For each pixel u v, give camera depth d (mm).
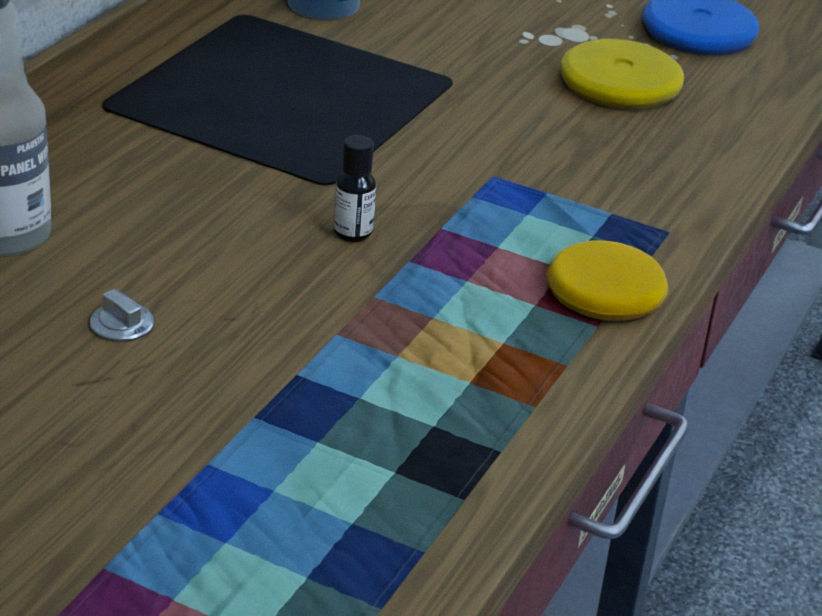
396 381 1466
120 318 1492
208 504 1322
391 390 1455
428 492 1352
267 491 1339
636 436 1627
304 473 1360
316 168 1742
